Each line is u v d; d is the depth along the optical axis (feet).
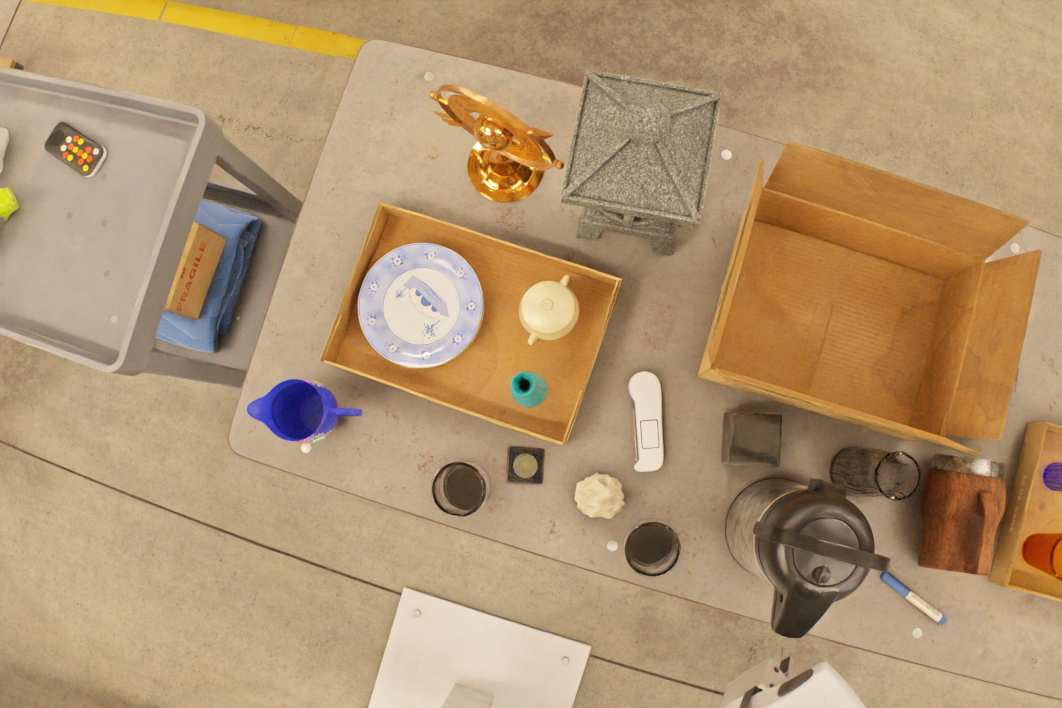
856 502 4.329
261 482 7.056
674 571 4.372
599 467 4.451
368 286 4.498
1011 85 6.858
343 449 4.564
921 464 4.318
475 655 6.753
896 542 4.292
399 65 4.737
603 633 6.731
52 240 4.644
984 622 4.211
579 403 4.287
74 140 4.623
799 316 4.413
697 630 6.675
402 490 4.519
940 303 4.356
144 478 7.142
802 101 6.990
